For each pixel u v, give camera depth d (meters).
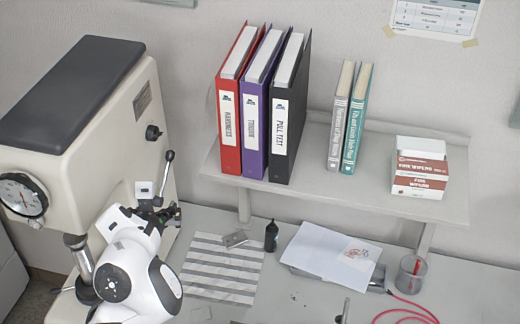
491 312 1.593
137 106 1.312
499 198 1.575
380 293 1.637
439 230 1.727
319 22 1.357
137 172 1.382
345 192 1.313
